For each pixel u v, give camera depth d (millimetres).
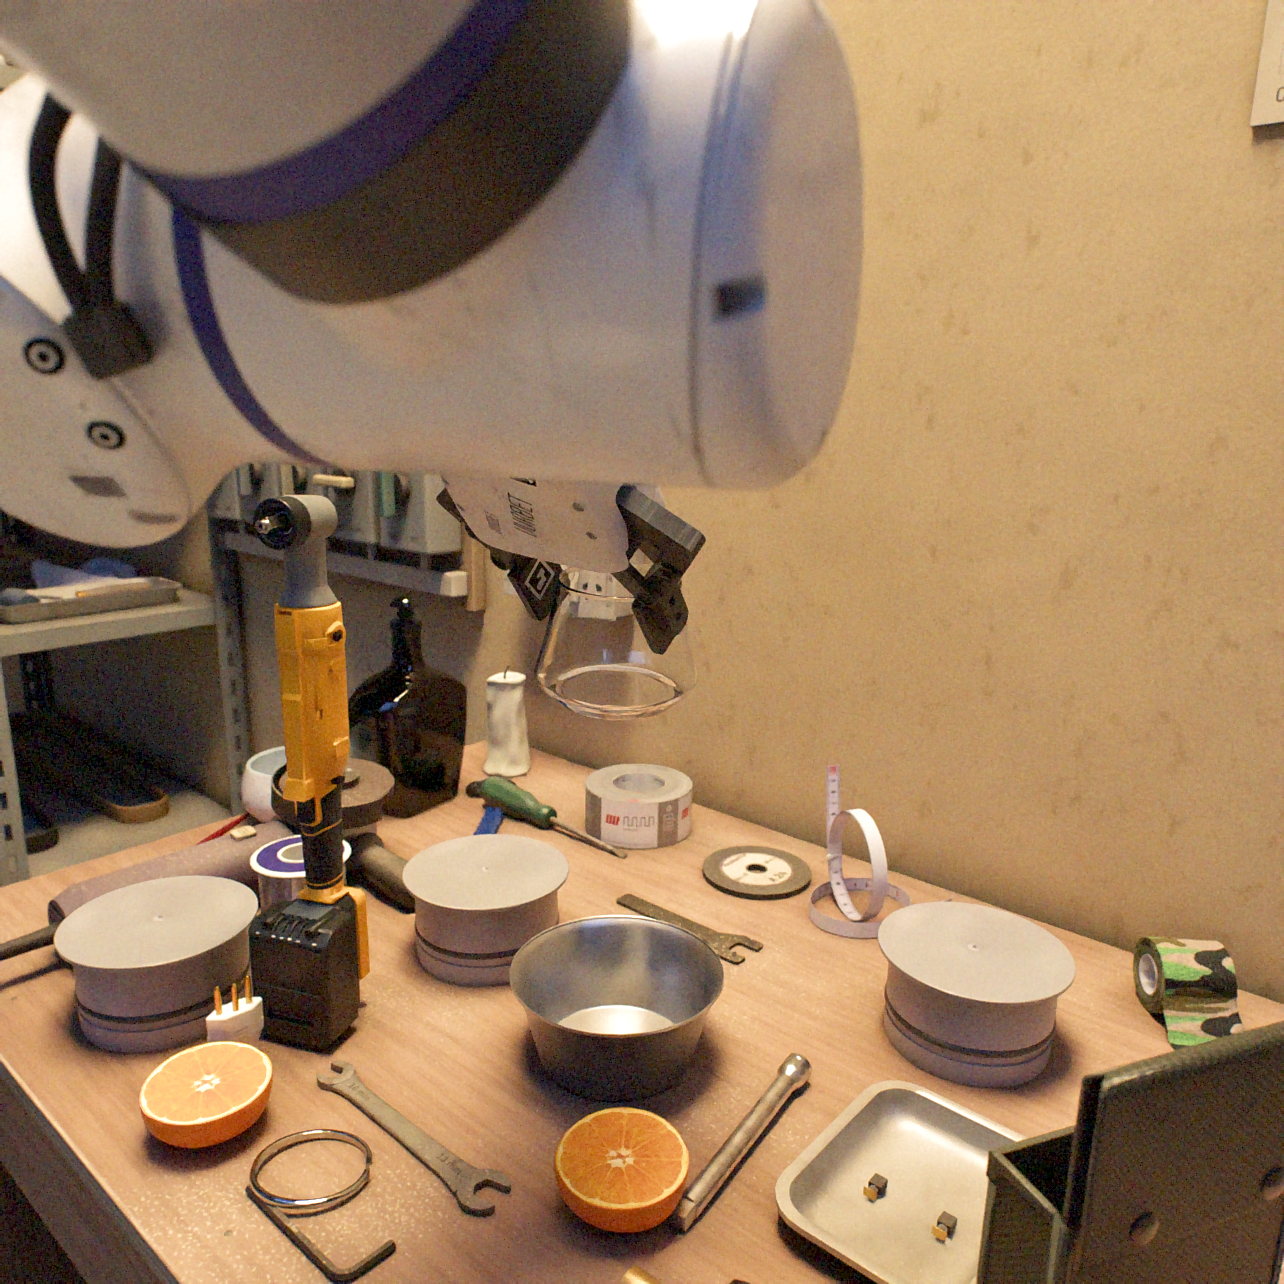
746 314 175
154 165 152
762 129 167
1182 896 783
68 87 137
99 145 206
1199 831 767
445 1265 501
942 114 804
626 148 167
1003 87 770
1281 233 671
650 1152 537
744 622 1017
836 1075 650
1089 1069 661
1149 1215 351
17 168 226
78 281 207
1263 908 746
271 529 592
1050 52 745
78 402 226
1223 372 706
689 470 204
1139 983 739
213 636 1794
